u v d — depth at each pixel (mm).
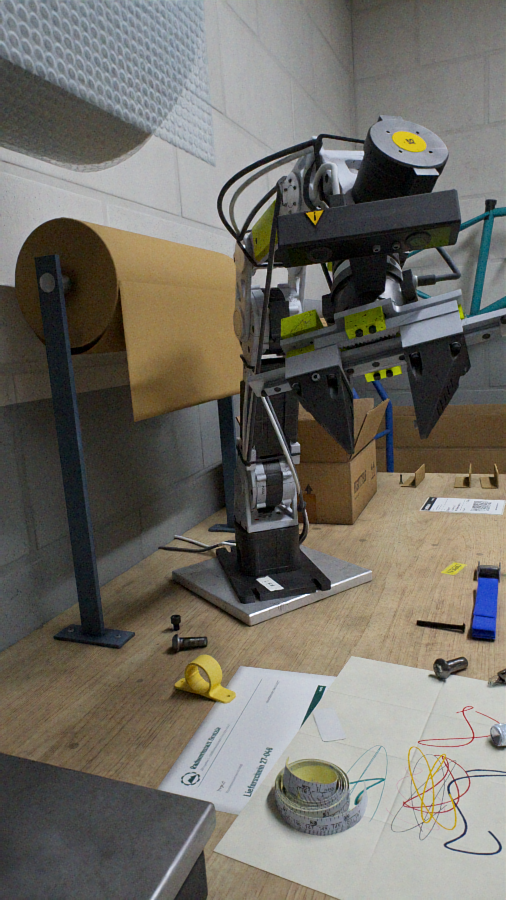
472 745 544
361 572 910
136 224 1059
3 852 367
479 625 724
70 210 901
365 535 1121
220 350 967
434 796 488
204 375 916
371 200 472
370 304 463
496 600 803
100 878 344
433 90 2419
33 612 834
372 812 476
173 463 1179
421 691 629
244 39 1486
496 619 771
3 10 430
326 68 2145
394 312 463
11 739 598
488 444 2280
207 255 975
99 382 966
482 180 2418
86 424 936
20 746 587
